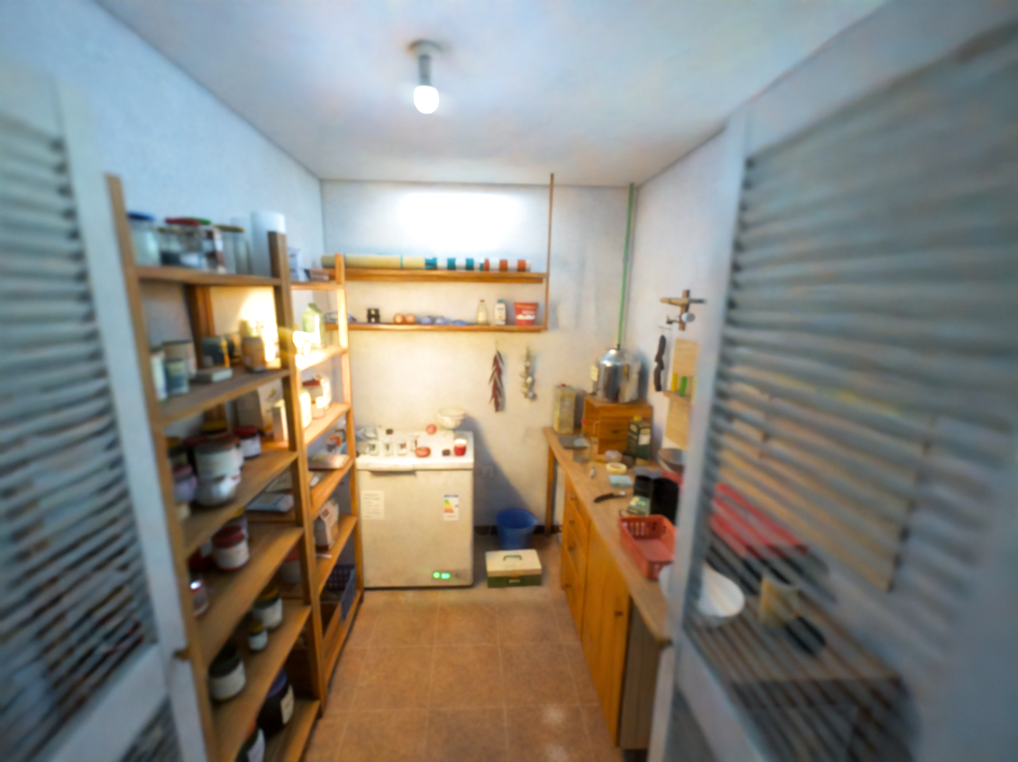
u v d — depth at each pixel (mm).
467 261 2444
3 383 533
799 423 565
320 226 2545
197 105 1398
